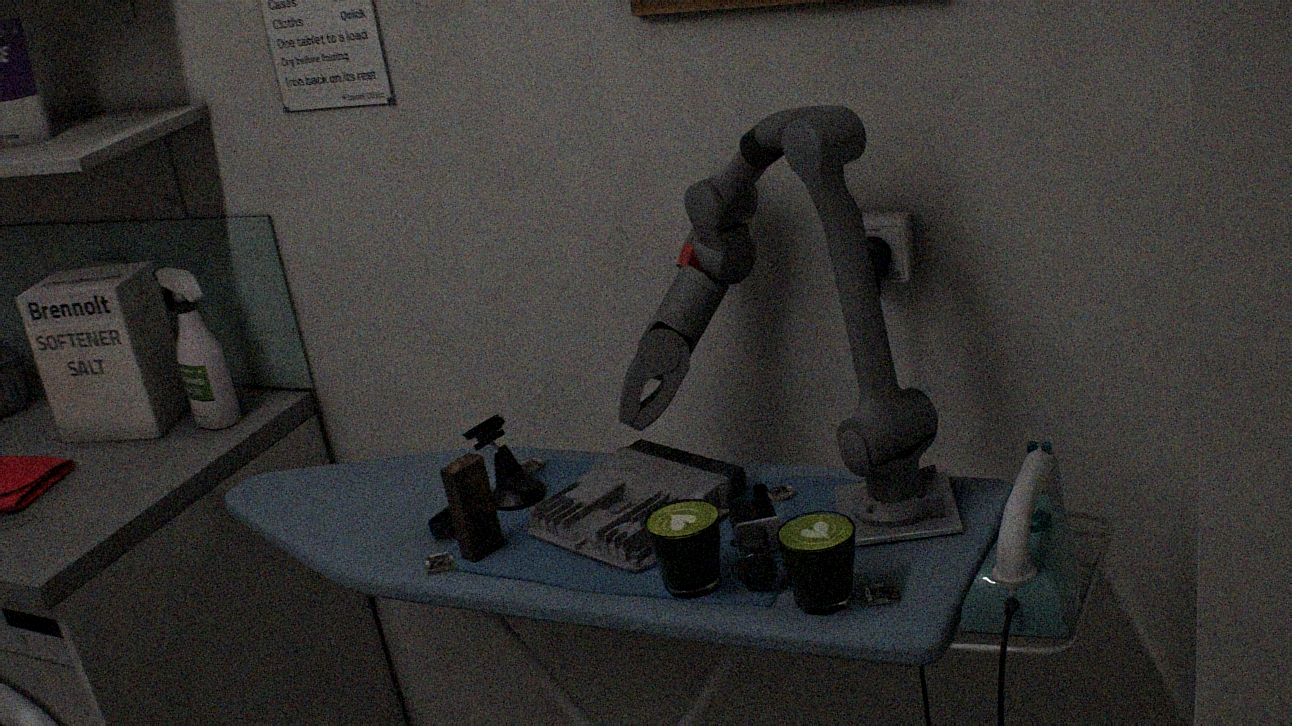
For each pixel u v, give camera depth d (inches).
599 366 83.16
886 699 84.48
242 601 87.93
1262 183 42.06
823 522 63.19
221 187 89.96
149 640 80.91
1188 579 72.83
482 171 80.96
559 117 77.38
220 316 94.38
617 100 75.47
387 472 83.08
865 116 70.05
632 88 74.80
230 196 89.94
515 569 70.47
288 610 91.79
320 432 94.22
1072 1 63.38
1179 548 72.34
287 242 89.45
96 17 88.68
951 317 72.58
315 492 82.09
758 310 77.19
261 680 89.56
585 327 82.43
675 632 64.59
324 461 94.67
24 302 88.06
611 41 74.16
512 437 88.17
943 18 66.31
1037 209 68.27
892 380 66.76
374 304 88.47
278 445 90.60
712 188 70.42
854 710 85.85
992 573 59.35
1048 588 58.06
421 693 102.01
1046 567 59.20
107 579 77.99
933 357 73.94
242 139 87.55
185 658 83.54
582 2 73.90
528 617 68.21
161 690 81.77
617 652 92.03
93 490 84.13
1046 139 66.64
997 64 66.14
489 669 97.84
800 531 62.81
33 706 82.91
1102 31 63.36
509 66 77.36
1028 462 62.28
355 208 85.97
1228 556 47.60
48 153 81.97
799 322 76.43
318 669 94.55
